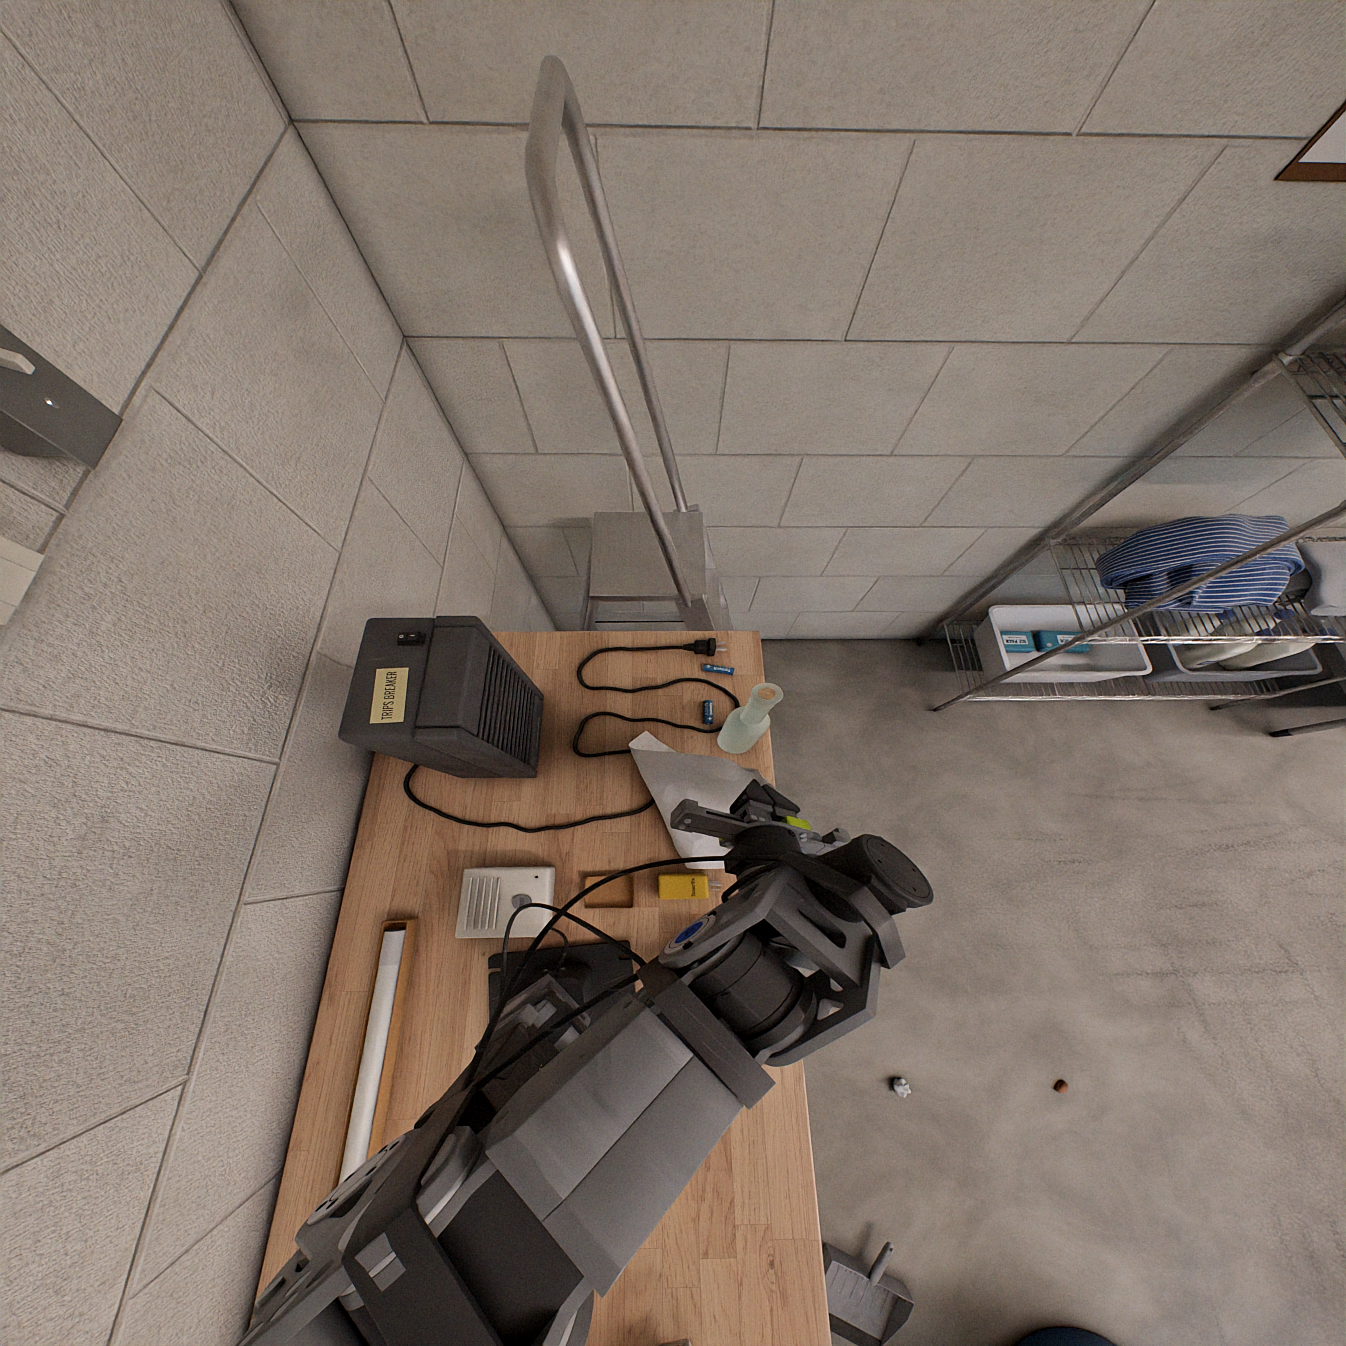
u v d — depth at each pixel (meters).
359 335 0.564
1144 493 0.980
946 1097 1.193
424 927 0.497
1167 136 0.480
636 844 0.531
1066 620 1.429
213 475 0.377
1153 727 1.570
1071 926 1.343
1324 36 0.421
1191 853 1.423
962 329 0.660
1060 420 0.806
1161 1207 1.121
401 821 0.537
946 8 0.405
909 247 0.568
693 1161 0.144
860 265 0.585
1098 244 0.567
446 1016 0.468
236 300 0.400
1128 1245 1.096
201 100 0.372
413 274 0.590
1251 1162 1.155
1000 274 0.596
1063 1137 1.167
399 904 0.505
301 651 0.466
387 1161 0.166
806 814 1.448
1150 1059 1.229
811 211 0.535
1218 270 0.595
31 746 0.267
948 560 1.208
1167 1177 1.142
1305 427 0.825
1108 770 1.514
